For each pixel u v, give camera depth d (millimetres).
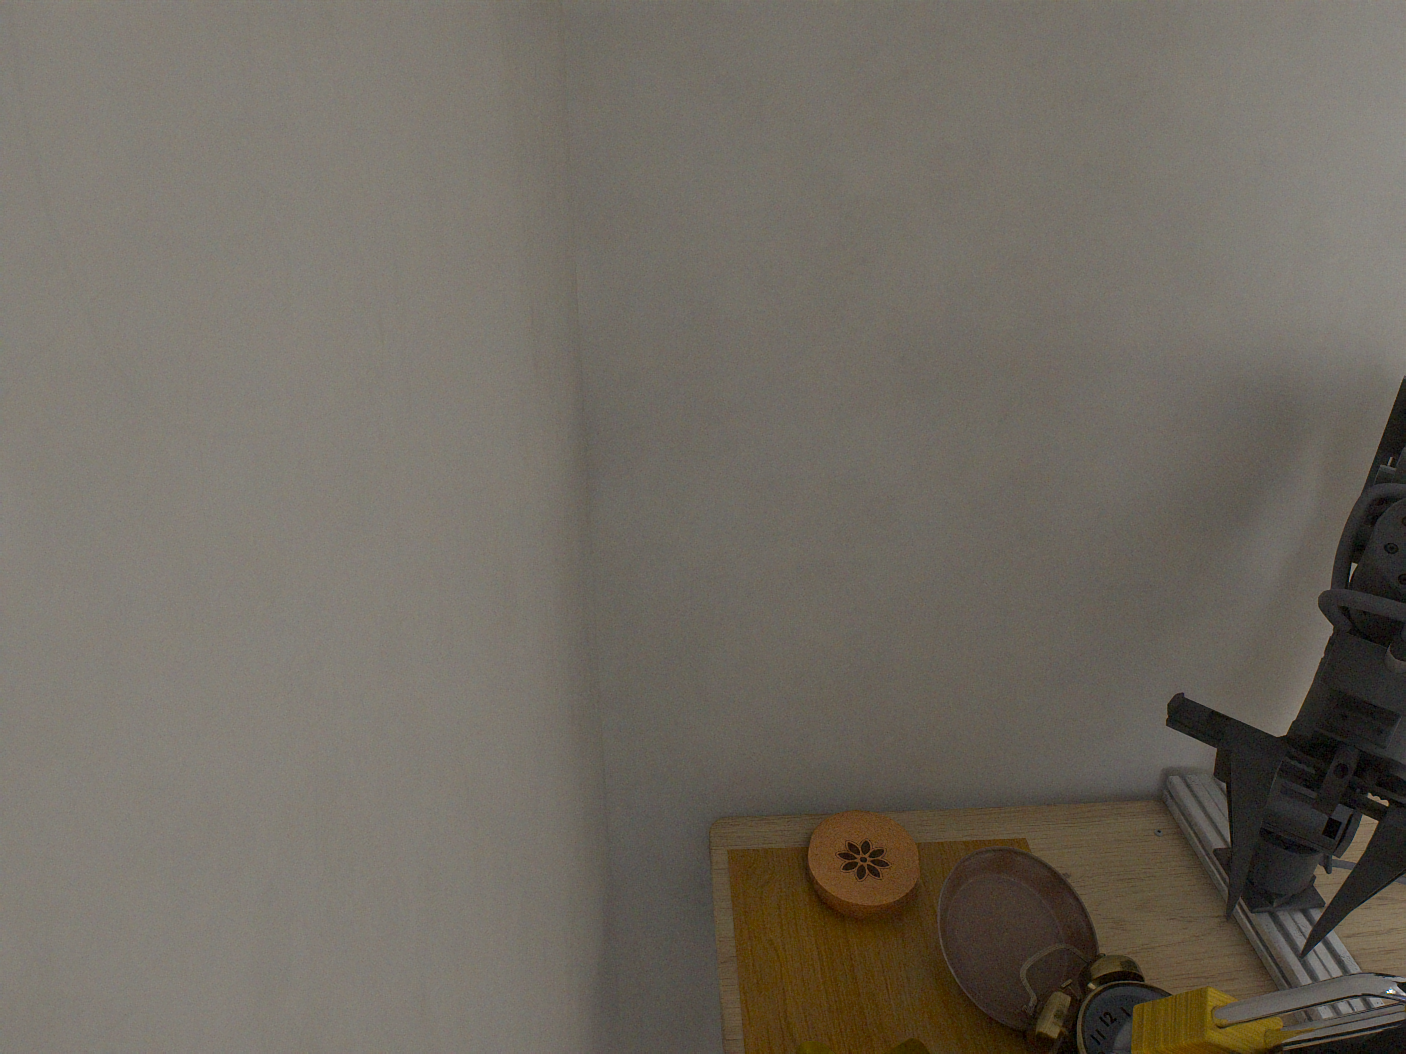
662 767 969
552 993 485
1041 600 889
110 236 101
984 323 756
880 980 818
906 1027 781
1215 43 661
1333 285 752
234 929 128
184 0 117
